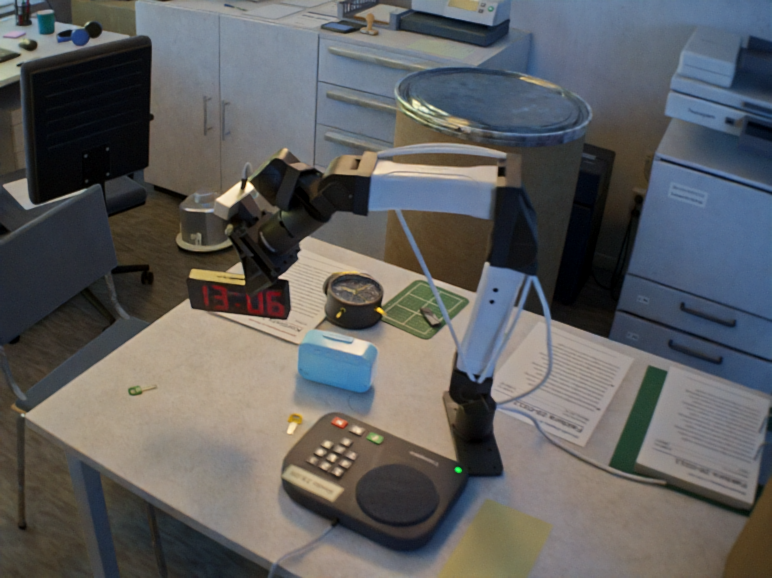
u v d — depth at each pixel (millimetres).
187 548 1945
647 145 2889
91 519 1408
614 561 1043
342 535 1099
